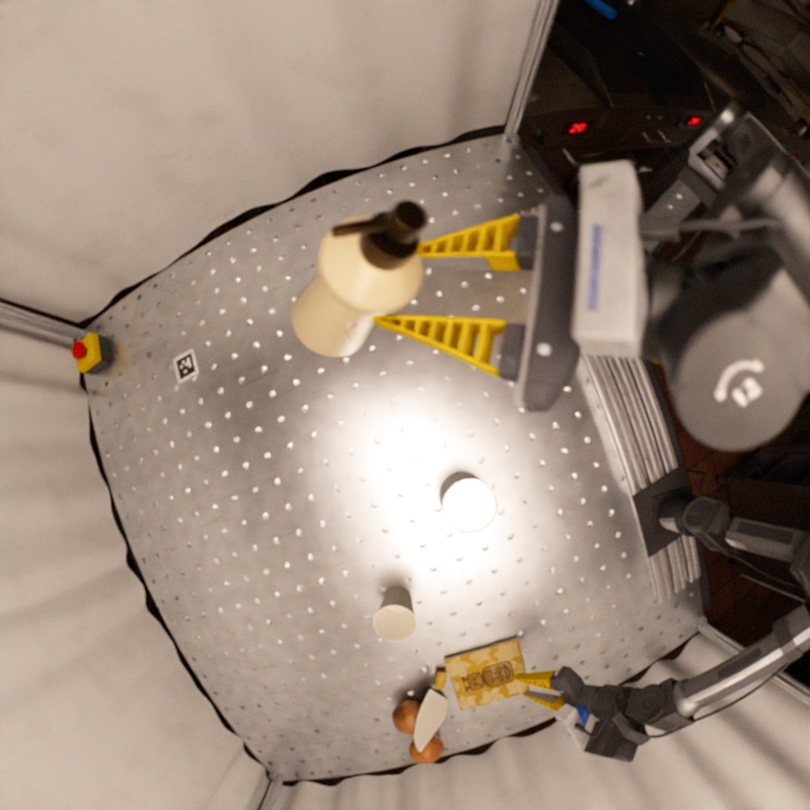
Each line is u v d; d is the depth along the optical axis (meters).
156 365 0.642
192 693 0.582
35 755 0.158
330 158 0.620
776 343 0.086
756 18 0.543
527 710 0.606
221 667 0.610
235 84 0.348
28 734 0.173
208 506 0.628
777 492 1.059
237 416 0.637
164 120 0.345
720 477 1.477
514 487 0.630
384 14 0.317
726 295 0.105
